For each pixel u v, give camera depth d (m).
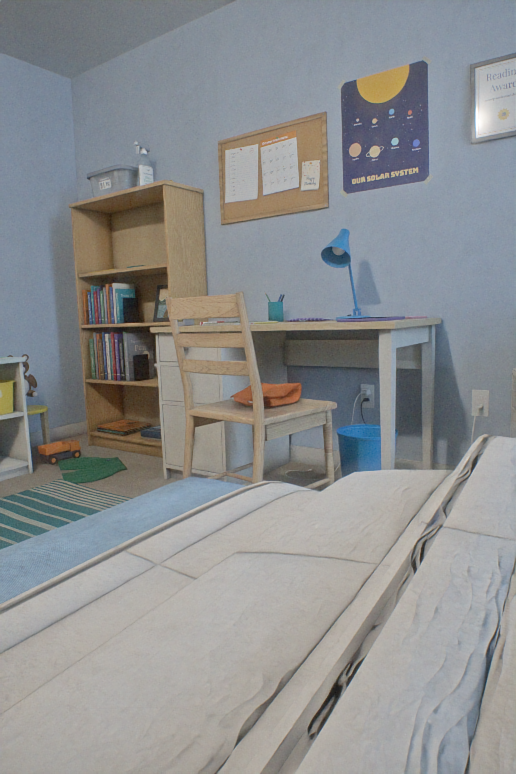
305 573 0.287
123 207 3.231
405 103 2.271
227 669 0.208
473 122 2.107
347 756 0.127
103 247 3.366
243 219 2.819
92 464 2.881
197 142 2.951
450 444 2.349
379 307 2.461
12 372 2.744
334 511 0.383
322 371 2.677
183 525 0.462
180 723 0.180
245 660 0.213
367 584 0.265
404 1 2.214
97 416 3.388
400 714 0.140
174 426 2.528
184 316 1.749
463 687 0.149
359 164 2.427
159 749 0.168
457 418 2.317
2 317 3.201
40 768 0.166
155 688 0.202
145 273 3.153
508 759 0.123
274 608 0.253
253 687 0.195
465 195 2.181
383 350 1.883
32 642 0.304
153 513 0.539
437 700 0.144
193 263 2.918
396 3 2.234
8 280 3.221
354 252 2.498
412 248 2.338
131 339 3.089
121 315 3.096
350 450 2.097
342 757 0.127
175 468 2.558
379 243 2.422
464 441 2.312
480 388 2.245
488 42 2.051
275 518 0.474
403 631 0.177
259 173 2.731
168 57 2.995
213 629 0.242
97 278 3.339
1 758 0.174
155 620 0.262
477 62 2.067
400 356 2.375
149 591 0.358
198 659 0.219
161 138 3.101
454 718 0.137
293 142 2.595
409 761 0.124
